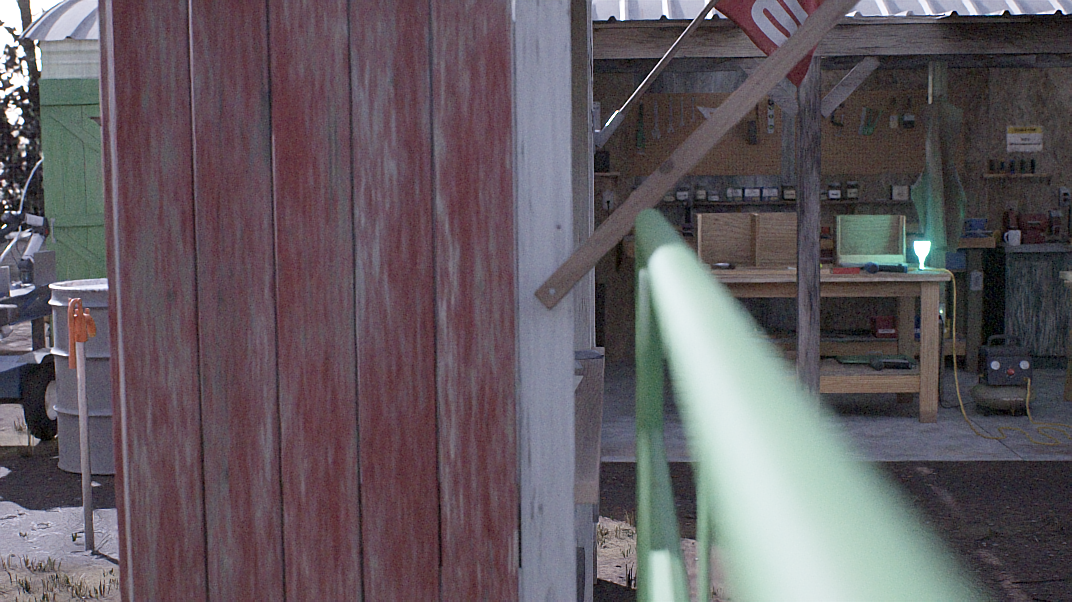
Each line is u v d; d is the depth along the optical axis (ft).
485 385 8.006
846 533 0.966
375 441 8.070
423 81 7.871
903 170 33.840
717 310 2.330
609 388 30.449
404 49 7.861
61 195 34.588
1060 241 32.988
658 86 34.051
